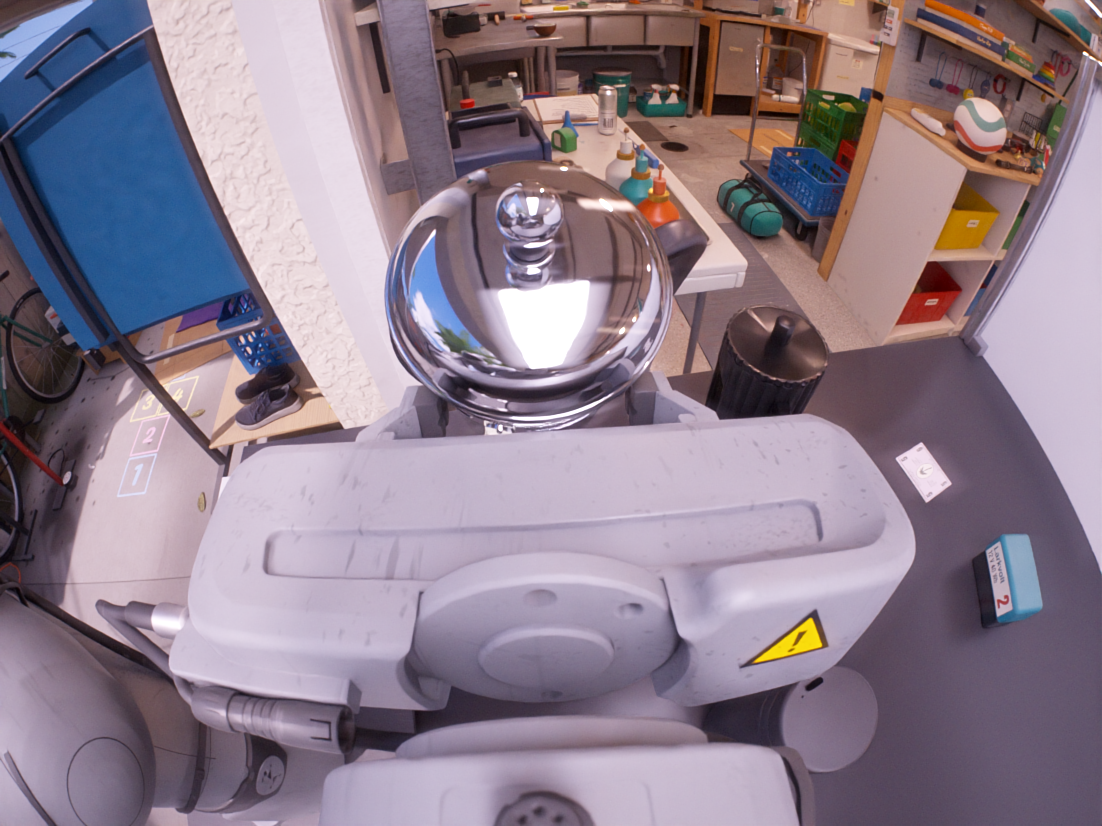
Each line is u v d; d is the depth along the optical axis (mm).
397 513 118
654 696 432
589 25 2684
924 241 1368
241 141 429
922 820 295
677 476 127
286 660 89
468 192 158
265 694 89
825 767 212
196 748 197
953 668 398
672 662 109
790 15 3035
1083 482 467
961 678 388
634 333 158
